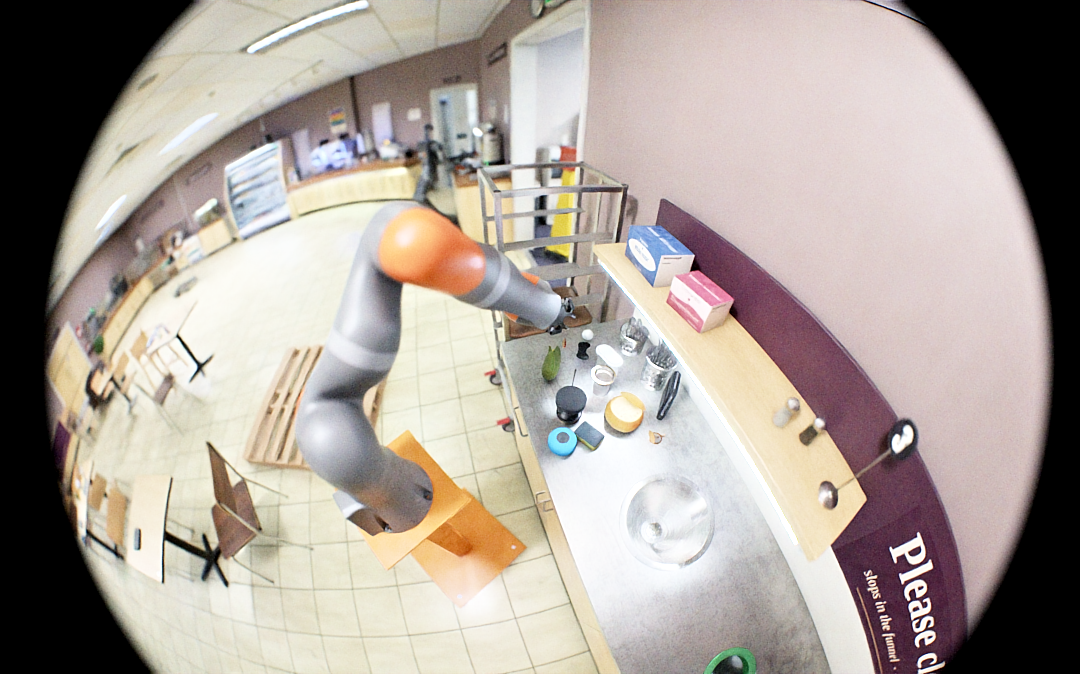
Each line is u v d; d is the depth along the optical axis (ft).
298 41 3.656
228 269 12.901
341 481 1.565
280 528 4.477
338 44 5.625
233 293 10.744
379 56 9.738
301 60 5.488
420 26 6.576
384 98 14.152
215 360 7.578
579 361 3.906
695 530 2.595
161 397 4.483
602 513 2.639
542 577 4.620
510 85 7.652
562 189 3.228
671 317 2.571
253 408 6.444
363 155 17.414
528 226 11.324
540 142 11.818
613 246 3.416
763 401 1.972
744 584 2.044
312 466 1.506
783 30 0.909
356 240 13.306
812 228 1.669
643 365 3.890
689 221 2.859
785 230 1.927
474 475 5.922
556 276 4.287
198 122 4.509
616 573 2.251
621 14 2.353
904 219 0.886
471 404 7.087
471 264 1.599
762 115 1.636
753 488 2.644
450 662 3.388
